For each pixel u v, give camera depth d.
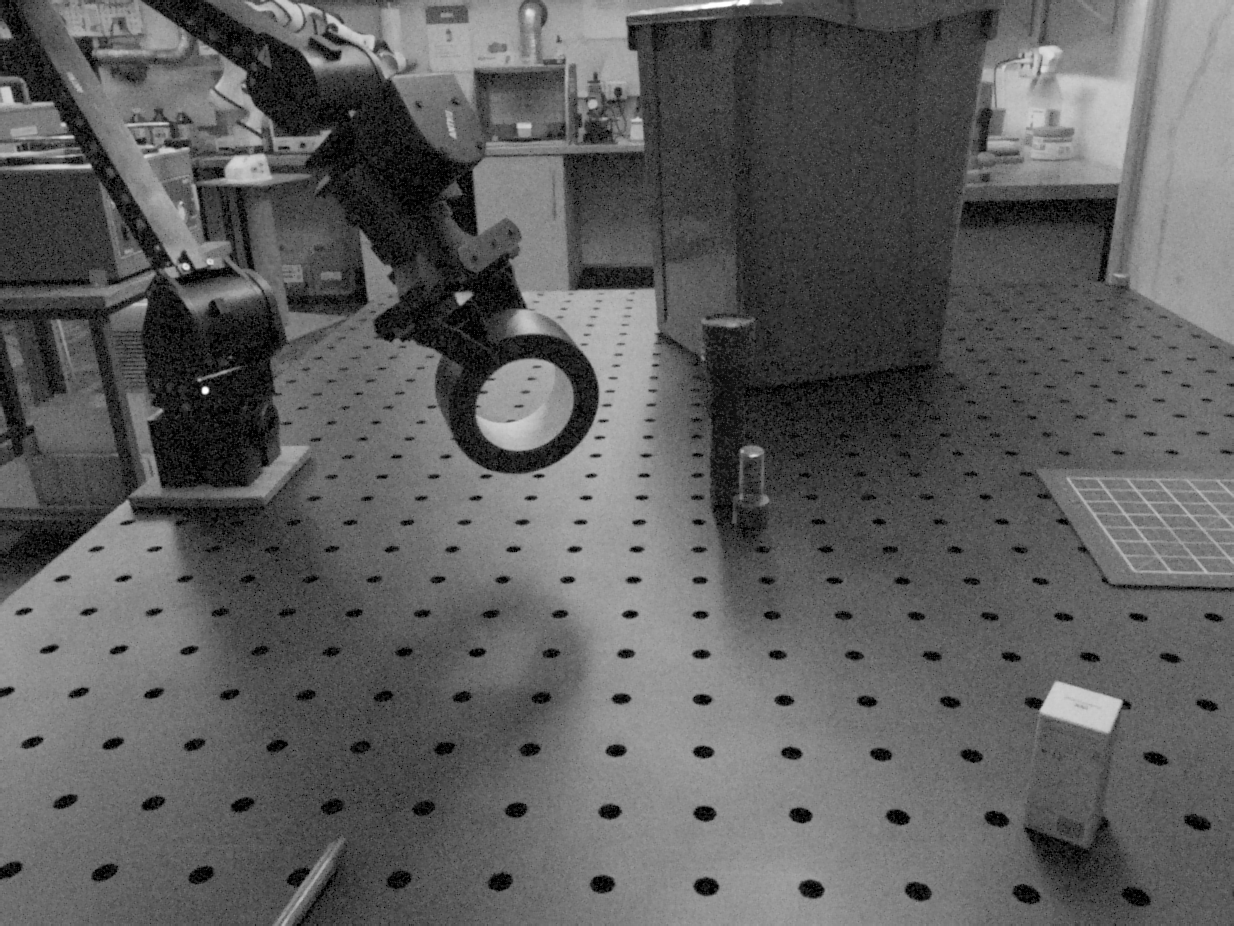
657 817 0.546
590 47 5.046
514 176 4.674
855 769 0.577
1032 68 2.693
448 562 0.825
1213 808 0.539
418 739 0.614
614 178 5.268
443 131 0.682
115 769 0.597
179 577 0.815
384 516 0.910
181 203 2.630
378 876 0.513
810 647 0.693
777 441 1.049
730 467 0.890
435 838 0.537
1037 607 0.732
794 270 1.147
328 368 1.342
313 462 1.035
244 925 0.487
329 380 1.295
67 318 2.334
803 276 1.154
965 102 1.141
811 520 0.875
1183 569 0.772
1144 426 1.057
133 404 2.555
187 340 0.882
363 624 0.739
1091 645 0.685
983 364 1.270
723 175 1.146
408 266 0.721
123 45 5.205
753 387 1.207
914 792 0.558
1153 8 1.494
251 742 0.616
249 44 0.754
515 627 0.729
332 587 0.792
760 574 0.790
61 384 3.026
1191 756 0.578
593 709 0.636
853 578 0.780
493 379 1.281
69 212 2.323
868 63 1.085
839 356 1.214
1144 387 1.170
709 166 1.184
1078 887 0.493
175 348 0.890
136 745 0.617
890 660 0.676
